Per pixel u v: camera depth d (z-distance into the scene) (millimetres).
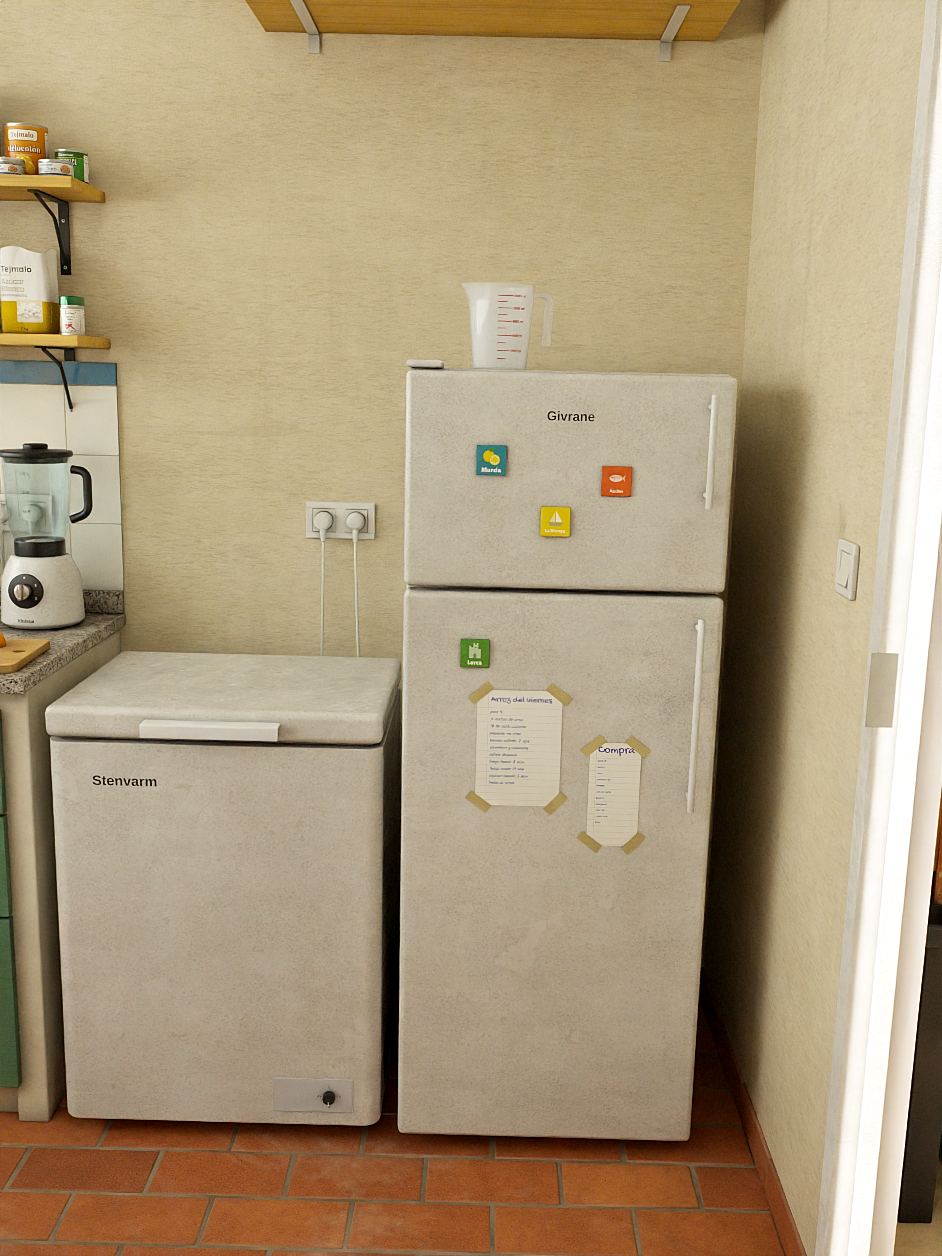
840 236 1909
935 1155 2119
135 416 2671
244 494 2702
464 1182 2229
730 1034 2585
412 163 2561
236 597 2748
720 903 2727
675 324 2619
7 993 2303
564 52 2514
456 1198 2185
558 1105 2280
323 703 2221
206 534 2721
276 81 2532
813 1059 1945
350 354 2640
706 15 2328
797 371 2157
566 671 2116
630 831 2171
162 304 2624
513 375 2019
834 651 1885
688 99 2529
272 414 2667
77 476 2691
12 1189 2184
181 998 2270
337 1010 2271
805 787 2034
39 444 2519
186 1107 2315
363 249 2596
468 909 2205
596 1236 2096
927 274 1570
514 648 2109
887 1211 1888
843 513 1856
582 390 2021
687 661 2109
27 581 2512
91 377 2646
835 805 1859
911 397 1601
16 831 2258
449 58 2519
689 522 2062
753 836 2414
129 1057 2296
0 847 2245
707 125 2539
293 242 2595
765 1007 2278
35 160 2466
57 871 2235
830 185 1974
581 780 2154
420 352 2637
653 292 2606
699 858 2180
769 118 2431
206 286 2615
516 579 2085
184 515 2713
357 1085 2301
